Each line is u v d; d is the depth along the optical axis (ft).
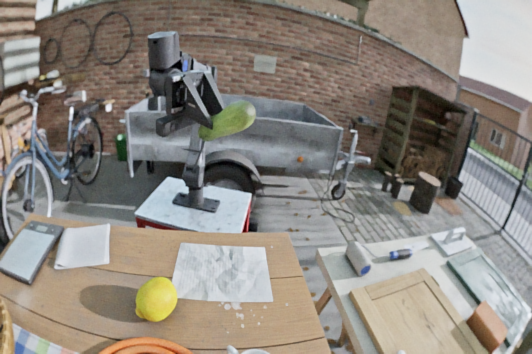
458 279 2.108
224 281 1.656
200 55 8.852
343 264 2.297
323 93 10.566
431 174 12.111
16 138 6.118
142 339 1.063
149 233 1.926
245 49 9.123
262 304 1.535
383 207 9.064
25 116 6.648
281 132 6.353
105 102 8.242
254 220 6.572
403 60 10.458
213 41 8.729
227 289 1.597
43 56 6.576
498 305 1.571
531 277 4.927
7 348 0.409
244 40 8.953
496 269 2.124
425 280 2.037
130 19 7.442
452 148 12.651
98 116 8.772
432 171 12.030
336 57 9.926
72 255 1.409
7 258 0.970
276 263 1.909
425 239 2.827
